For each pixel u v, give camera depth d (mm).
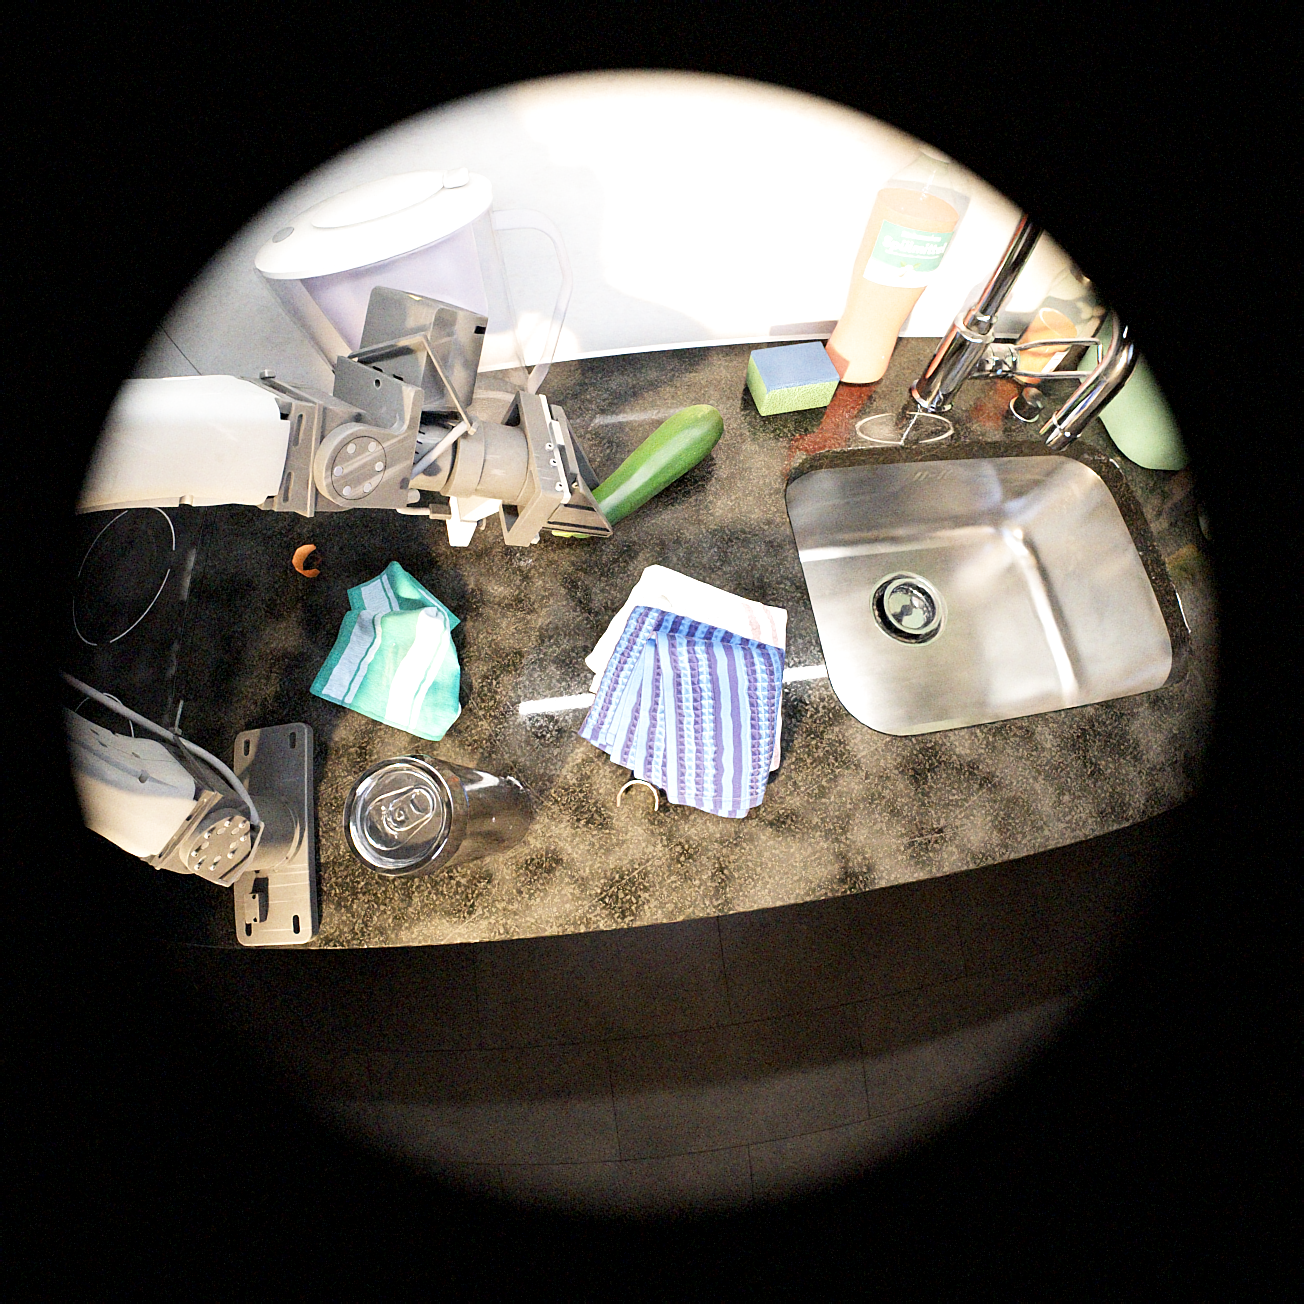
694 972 1148
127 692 451
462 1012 1124
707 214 423
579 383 552
